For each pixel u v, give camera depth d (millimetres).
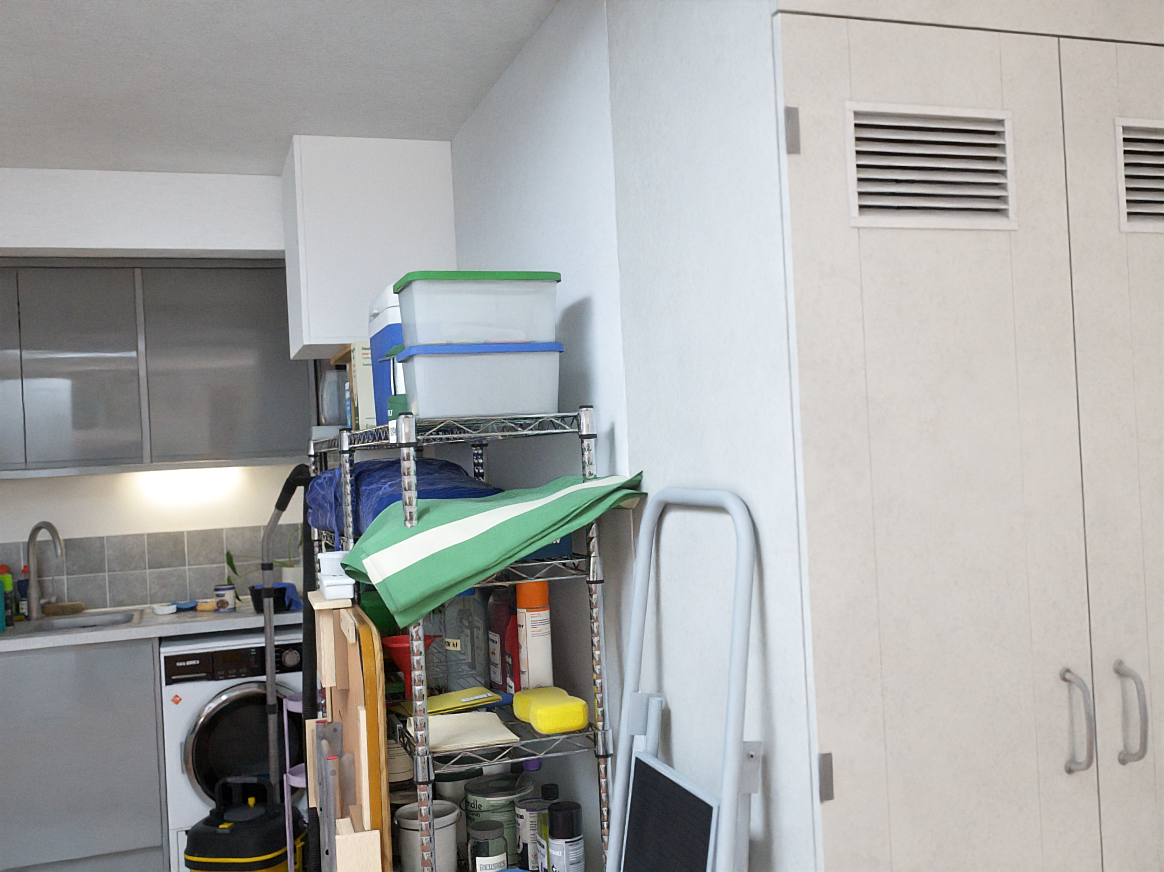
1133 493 1594
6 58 2380
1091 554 1567
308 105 2795
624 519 2016
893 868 1452
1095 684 1565
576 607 2299
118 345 4195
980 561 1506
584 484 1970
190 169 3335
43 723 3843
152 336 4235
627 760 1847
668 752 1878
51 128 2874
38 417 4102
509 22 2323
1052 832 1535
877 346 1461
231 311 4330
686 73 1687
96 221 3283
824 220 1439
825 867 1420
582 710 2003
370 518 2402
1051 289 1554
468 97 2796
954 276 1502
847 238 1449
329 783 2262
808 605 1424
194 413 4278
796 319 1423
